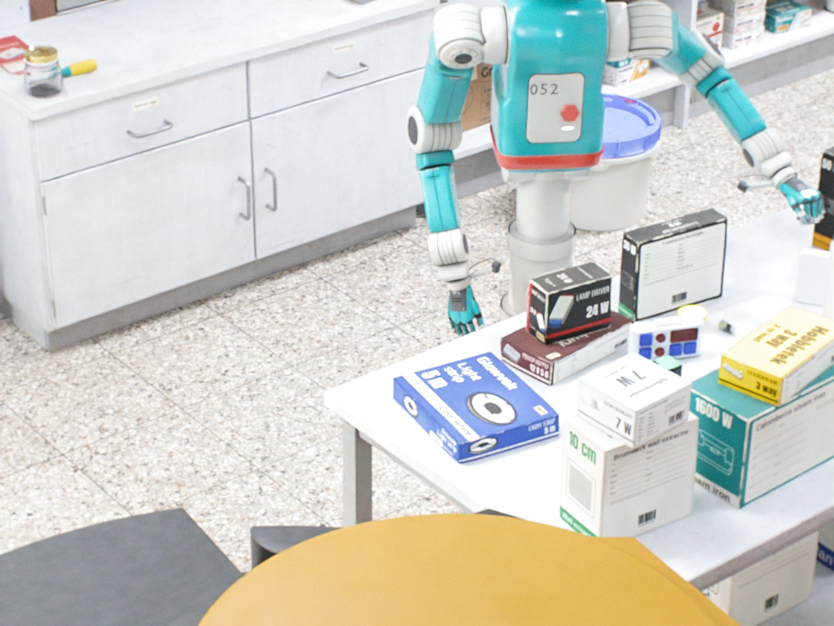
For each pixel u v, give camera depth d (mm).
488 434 3013
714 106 3511
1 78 4553
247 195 4826
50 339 4754
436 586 1941
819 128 5883
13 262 4728
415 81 5069
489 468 3003
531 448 3050
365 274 5108
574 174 3438
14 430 4480
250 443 4439
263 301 4986
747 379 2888
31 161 4483
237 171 4828
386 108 5044
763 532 2868
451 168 3488
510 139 3369
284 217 4977
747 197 5493
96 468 4353
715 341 3326
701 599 1950
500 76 3394
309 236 5053
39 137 4452
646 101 5786
